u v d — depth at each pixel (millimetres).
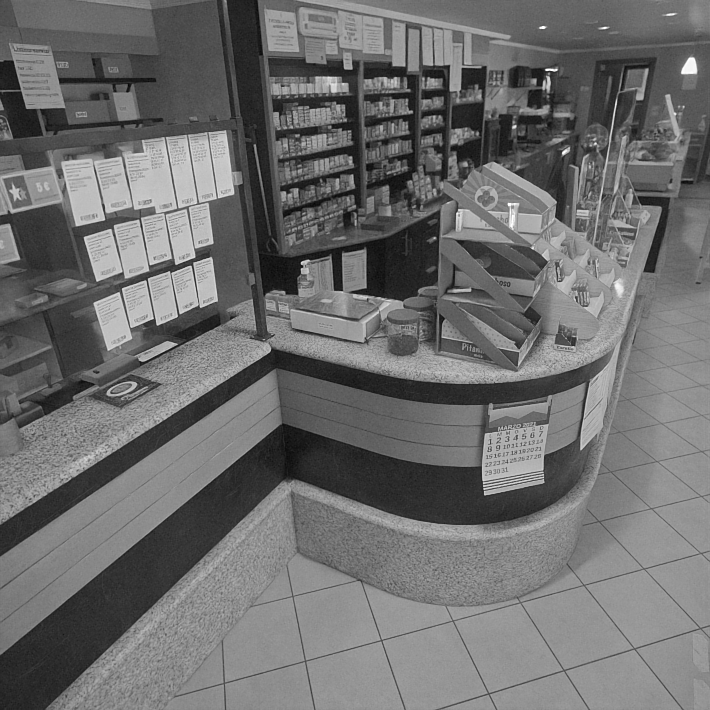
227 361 1880
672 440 3185
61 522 1413
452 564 2118
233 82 1669
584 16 5019
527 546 2129
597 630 2103
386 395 1875
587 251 2402
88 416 1586
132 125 3734
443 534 2035
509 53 7860
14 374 3185
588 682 1922
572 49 10084
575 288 2089
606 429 2603
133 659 1715
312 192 3876
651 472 2934
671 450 3100
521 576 2199
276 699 1909
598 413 2145
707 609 2167
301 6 3302
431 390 1801
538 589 2283
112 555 1583
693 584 2277
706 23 6167
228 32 1614
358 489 2176
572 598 2237
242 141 1747
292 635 2132
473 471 1954
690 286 5515
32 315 2887
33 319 3008
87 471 1440
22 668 1412
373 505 2169
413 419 1884
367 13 3931
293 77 3538
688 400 3573
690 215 8336
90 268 3350
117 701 1689
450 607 2220
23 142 1175
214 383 1774
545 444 1950
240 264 3850
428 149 5497
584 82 10396
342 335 1983
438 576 2157
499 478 1932
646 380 3831
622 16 5144
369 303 2048
